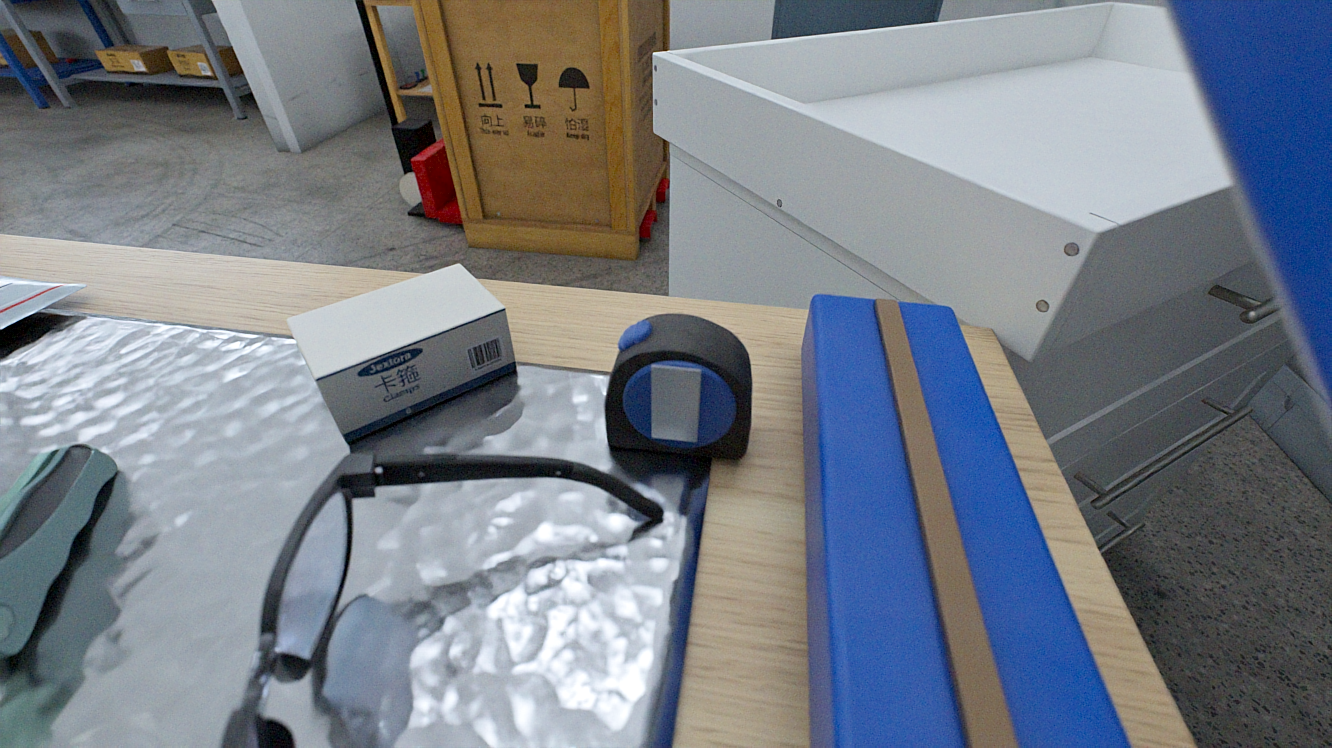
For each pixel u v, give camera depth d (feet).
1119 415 2.039
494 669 0.684
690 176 2.272
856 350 0.936
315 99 10.678
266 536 0.829
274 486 0.901
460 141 6.667
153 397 1.065
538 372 1.118
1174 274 1.303
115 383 1.096
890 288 1.512
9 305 1.235
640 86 6.718
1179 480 4.506
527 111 6.372
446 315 1.011
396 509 0.866
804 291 1.845
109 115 12.355
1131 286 1.220
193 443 0.973
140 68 12.655
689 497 0.881
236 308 1.304
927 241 1.331
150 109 12.734
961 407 0.830
